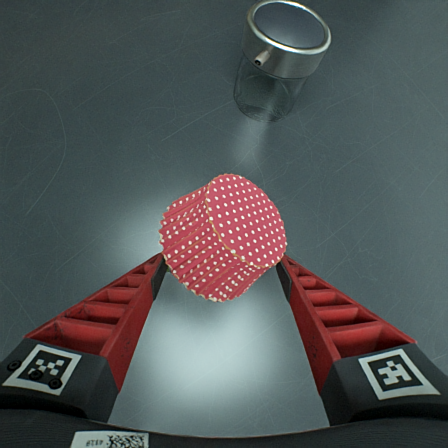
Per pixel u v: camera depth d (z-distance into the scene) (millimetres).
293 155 251
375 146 257
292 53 147
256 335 234
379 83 268
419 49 279
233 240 129
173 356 229
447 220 255
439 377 56
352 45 272
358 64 269
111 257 235
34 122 244
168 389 225
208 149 248
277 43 145
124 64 254
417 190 256
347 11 279
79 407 51
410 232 250
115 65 254
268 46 149
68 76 251
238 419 224
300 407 227
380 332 86
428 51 279
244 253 129
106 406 64
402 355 65
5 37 253
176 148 247
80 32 258
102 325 88
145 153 245
